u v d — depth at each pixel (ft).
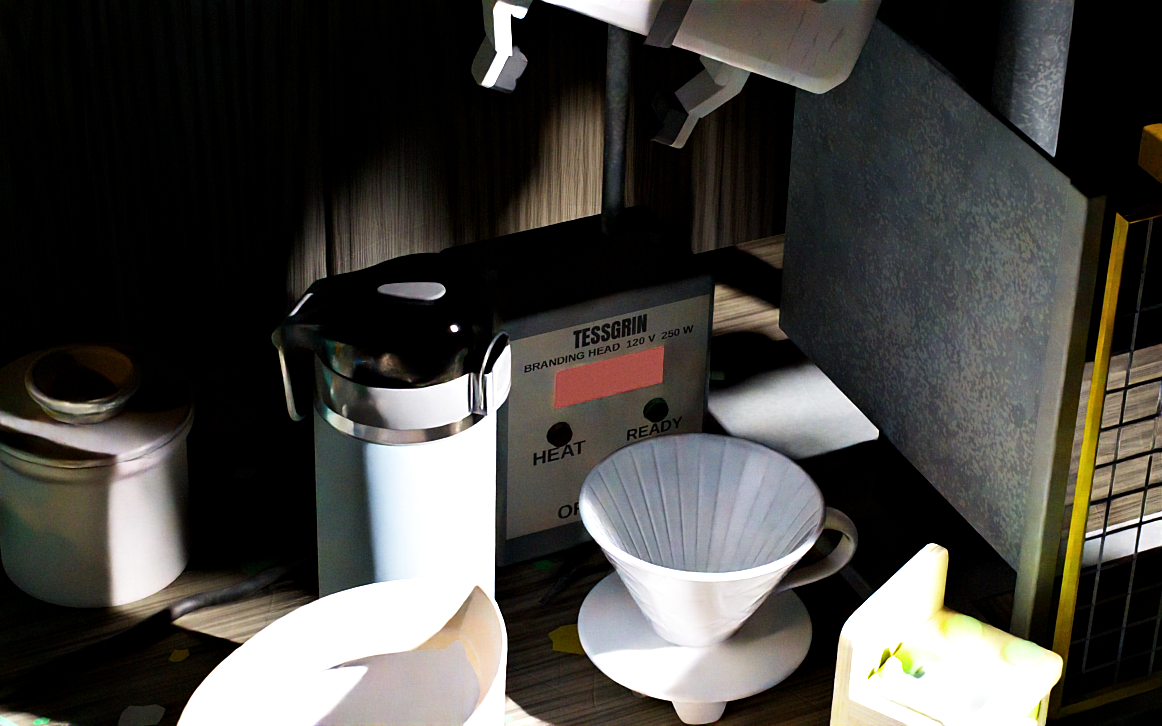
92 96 5.332
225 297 5.679
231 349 5.746
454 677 4.342
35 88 5.270
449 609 4.271
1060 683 4.674
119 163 5.427
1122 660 4.728
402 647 4.279
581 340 4.968
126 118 5.386
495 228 5.872
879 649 4.452
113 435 4.918
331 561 4.485
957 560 5.131
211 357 5.735
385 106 5.614
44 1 5.191
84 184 5.457
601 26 5.736
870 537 5.198
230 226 5.602
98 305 5.569
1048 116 5.315
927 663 4.474
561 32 5.702
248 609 5.053
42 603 5.050
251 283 5.688
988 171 4.447
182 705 4.844
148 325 5.634
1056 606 4.799
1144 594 4.867
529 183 5.852
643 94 5.862
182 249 5.581
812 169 4.946
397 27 5.536
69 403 4.900
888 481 5.221
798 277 5.078
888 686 4.423
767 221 6.168
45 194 5.389
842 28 4.213
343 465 4.362
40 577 5.026
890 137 4.689
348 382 4.281
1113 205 6.227
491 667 4.157
